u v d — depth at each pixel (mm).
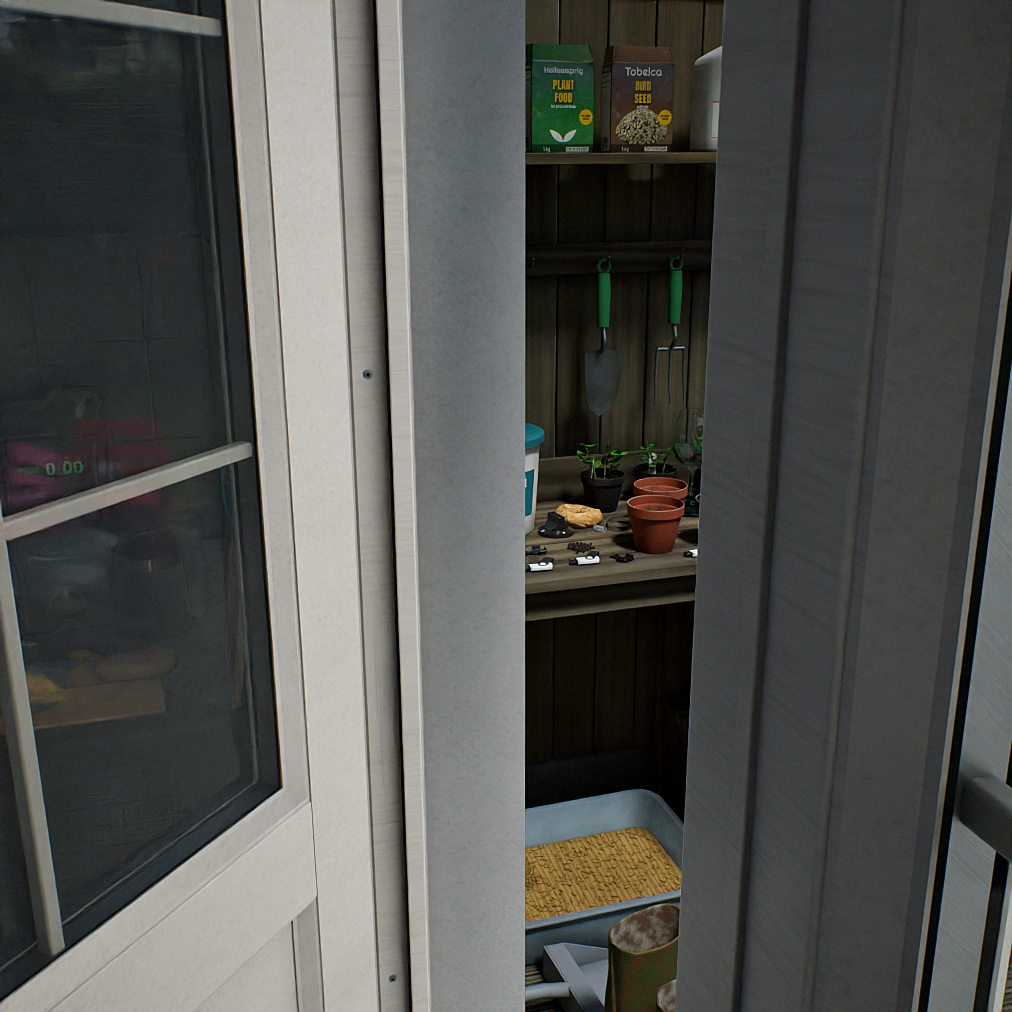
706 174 2305
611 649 2563
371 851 1276
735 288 325
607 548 2063
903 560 277
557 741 2589
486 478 1233
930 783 289
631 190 2268
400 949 1325
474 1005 1433
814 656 302
